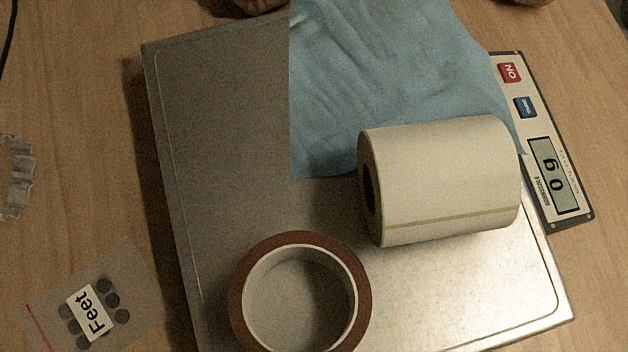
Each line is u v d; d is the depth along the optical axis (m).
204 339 0.400
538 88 0.516
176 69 0.476
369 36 0.489
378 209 0.368
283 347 0.399
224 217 0.432
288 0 0.542
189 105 0.464
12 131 0.517
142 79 0.538
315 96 0.467
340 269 0.387
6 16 0.565
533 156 0.478
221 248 0.423
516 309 0.410
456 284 0.417
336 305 0.410
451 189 0.354
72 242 0.481
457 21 0.501
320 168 0.445
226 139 0.454
